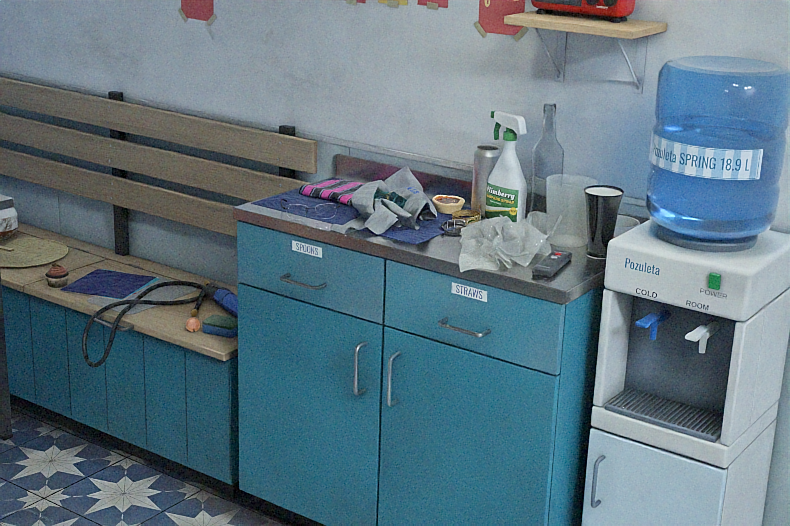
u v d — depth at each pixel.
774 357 2.645
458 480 2.810
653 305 2.662
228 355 3.202
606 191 2.738
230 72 3.493
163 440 3.449
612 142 2.850
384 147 3.239
